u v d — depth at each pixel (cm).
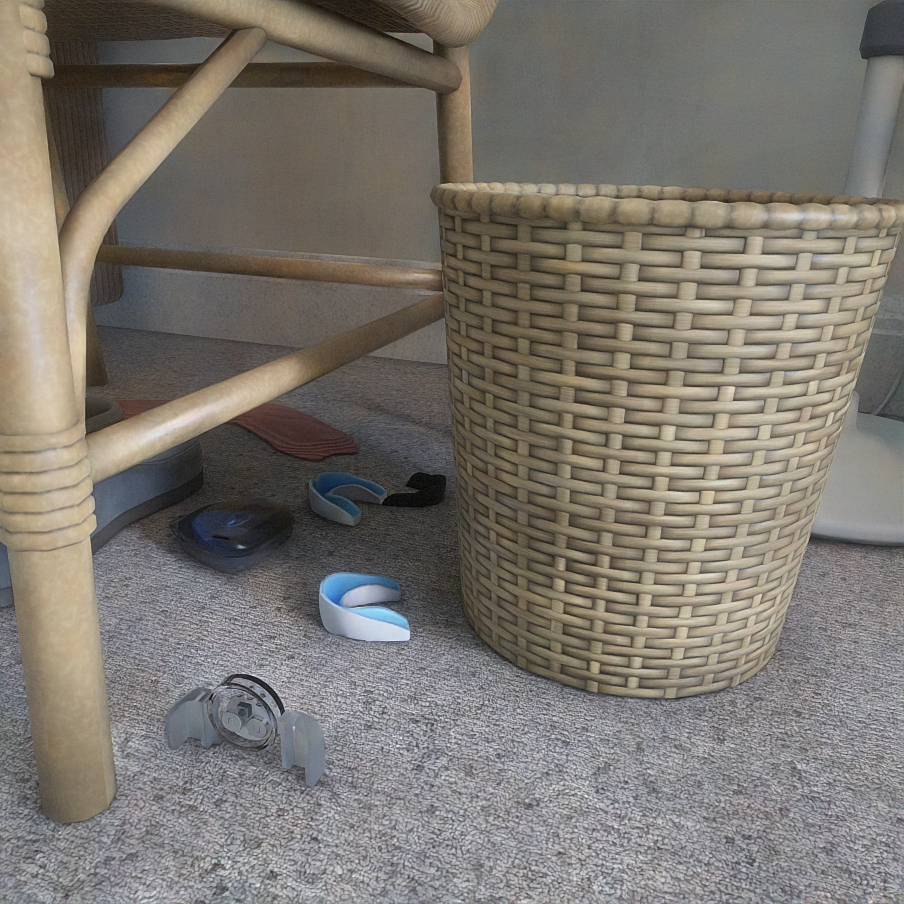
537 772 40.7
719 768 41.4
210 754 41.3
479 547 49.0
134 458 37.9
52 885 33.7
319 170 120.5
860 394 103.1
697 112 101.3
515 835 36.9
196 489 72.5
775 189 100.9
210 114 123.8
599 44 102.7
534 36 105.0
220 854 35.4
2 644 49.9
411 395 104.7
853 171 72.5
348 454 83.4
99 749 36.8
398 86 72.6
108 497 62.7
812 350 39.2
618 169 106.4
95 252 34.3
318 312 125.8
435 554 62.9
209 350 125.2
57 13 58.2
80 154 119.5
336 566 60.6
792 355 38.8
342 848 35.9
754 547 43.3
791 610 56.4
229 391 44.8
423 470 79.7
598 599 44.2
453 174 75.6
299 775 40.1
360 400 101.9
